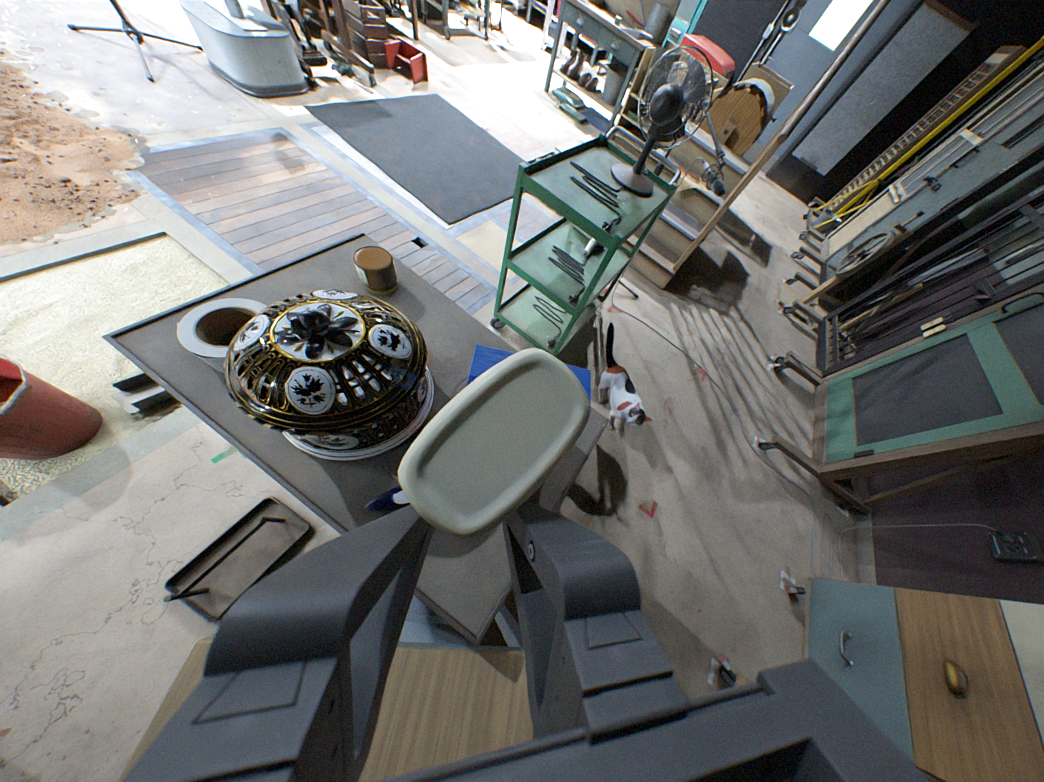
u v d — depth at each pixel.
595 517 1.370
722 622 1.326
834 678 1.128
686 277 2.625
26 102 1.455
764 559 1.542
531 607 0.091
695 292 2.555
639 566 1.328
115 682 0.775
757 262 3.237
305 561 0.063
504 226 2.167
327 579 0.057
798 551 1.631
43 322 1.101
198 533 0.949
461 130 2.598
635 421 1.384
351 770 0.060
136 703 0.770
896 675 1.005
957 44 3.275
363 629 0.079
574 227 1.570
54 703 0.735
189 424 1.071
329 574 0.059
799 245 3.892
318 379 0.322
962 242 1.970
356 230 1.725
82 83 1.614
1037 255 1.985
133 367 1.122
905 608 1.089
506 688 0.426
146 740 0.318
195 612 0.854
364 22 2.423
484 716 0.405
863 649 1.112
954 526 1.484
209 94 1.870
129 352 0.423
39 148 1.352
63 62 1.640
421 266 1.749
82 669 0.769
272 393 0.317
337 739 0.052
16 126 1.368
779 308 2.895
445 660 0.420
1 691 0.720
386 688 0.390
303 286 0.557
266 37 1.850
